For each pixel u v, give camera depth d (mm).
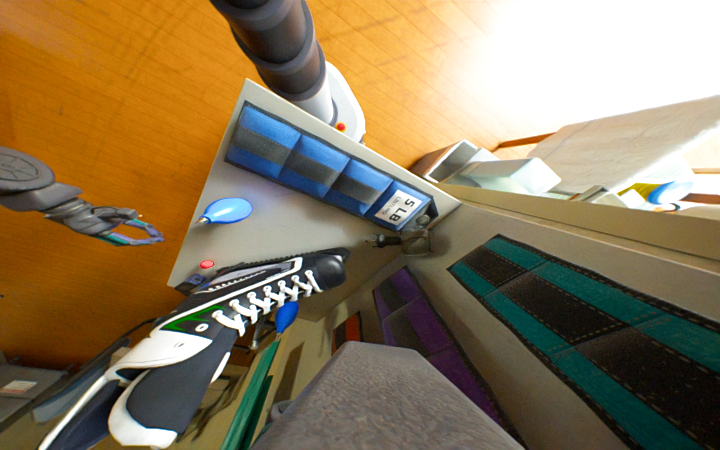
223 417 778
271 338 946
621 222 165
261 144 251
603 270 147
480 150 448
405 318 224
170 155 967
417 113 890
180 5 682
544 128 941
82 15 690
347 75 805
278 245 385
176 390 152
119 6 680
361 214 334
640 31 752
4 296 1539
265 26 215
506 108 888
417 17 714
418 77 815
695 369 83
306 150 262
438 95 853
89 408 149
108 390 160
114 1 673
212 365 181
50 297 1561
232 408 754
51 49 738
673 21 738
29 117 860
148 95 826
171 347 180
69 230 1203
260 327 412
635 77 835
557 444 117
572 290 132
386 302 280
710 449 73
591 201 301
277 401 449
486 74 815
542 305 138
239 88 821
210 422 899
